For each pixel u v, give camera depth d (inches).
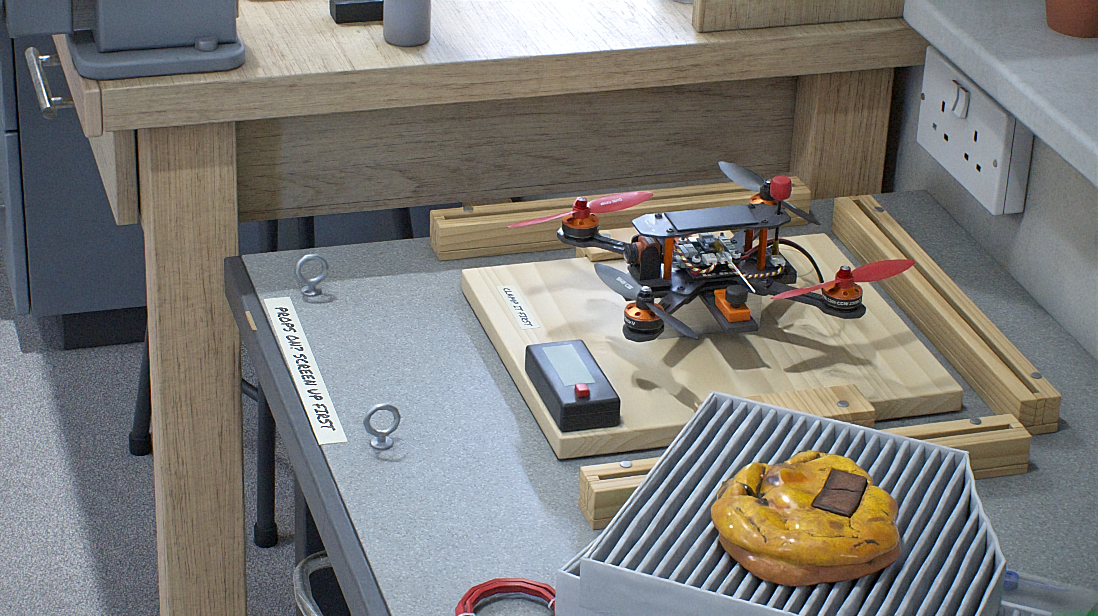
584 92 79.01
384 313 74.09
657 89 82.67
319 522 65.41
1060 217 74.39
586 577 50.52
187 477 82.17
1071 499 66.15
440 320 73.82
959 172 78.20
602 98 82.23
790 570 49.69
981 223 79.57
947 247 79.46
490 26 79.99
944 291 74.19
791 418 56.01
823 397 68.28
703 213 70.95
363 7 79.70
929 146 80.14
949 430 66.80
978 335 72.26
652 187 111.13
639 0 82.57
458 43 78.59
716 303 70.16
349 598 62.38
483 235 77.29
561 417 66.50
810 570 49.73
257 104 75.96
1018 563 63.31
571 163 83.01
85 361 132.09
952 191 81.39
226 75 75.59
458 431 68.14
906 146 84.51
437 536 63.45
